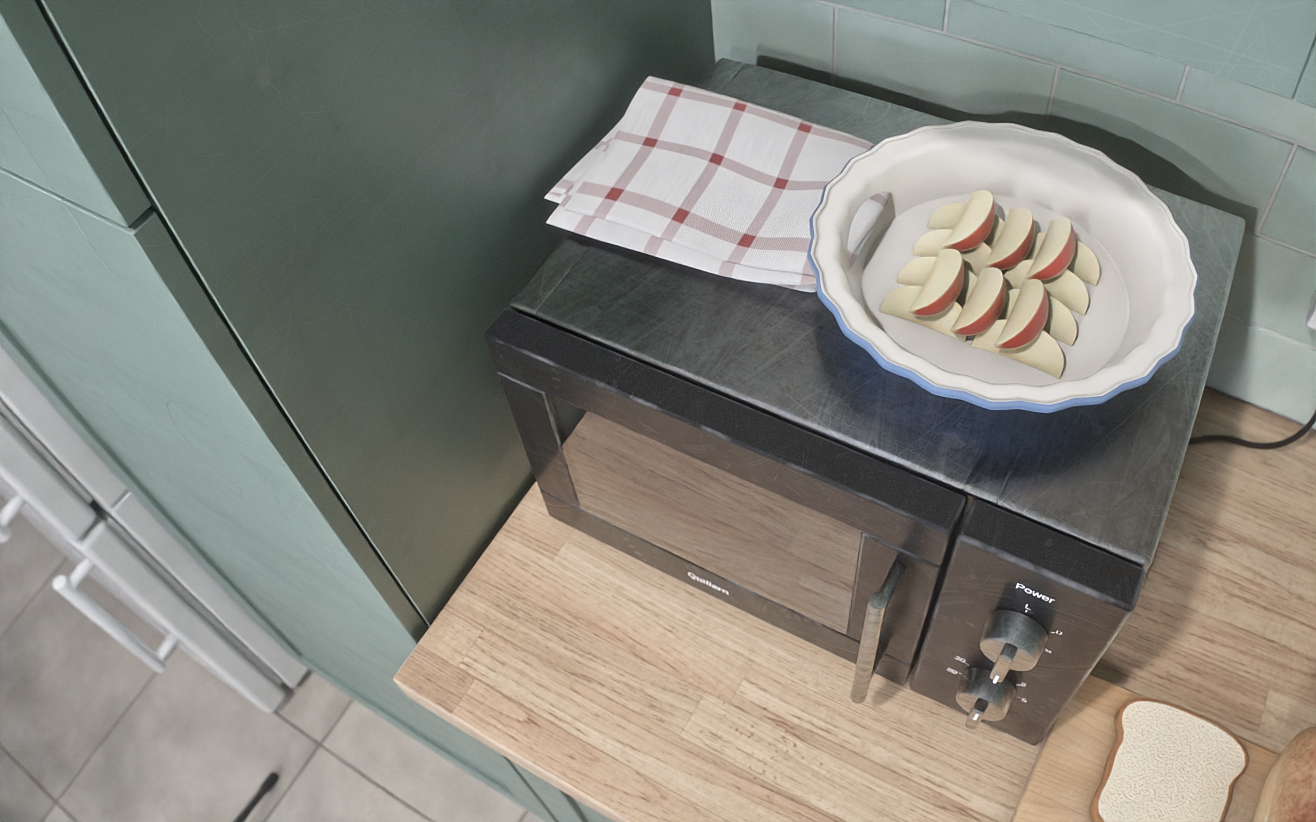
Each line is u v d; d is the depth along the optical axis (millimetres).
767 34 906
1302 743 614
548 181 788
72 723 1791
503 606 871
